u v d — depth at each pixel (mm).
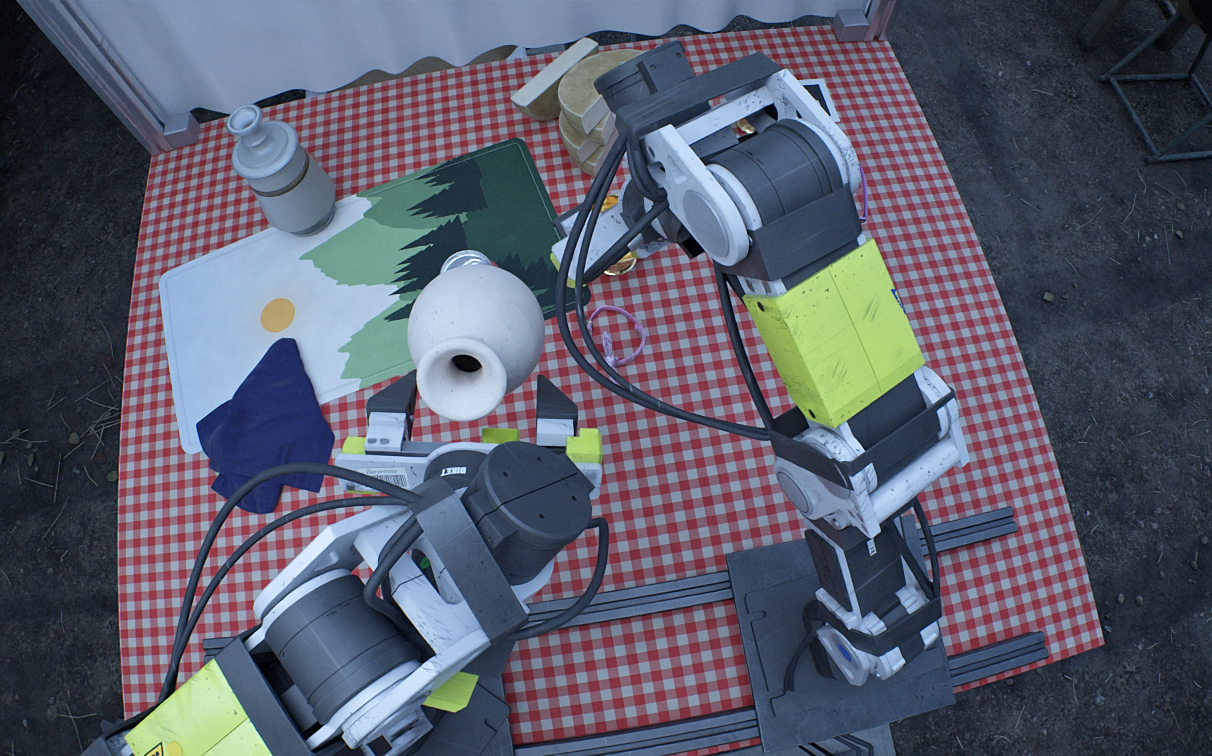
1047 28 2077
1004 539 738
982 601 715
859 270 351
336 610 294
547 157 916
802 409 385
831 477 375
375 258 868
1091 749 1342
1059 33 2067
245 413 770
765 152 329
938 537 717
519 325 474
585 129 805
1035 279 1750
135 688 688
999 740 1363
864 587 507
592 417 795
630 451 781
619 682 698
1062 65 2019
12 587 1492
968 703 1396
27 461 1611
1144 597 1458
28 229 1864
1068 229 1801
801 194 329
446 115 944
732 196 328
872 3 943
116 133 1979
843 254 351
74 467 1606
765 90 361
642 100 356
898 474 383
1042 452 771
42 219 1875
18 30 2205
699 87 353
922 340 821
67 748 1360
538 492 328
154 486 771
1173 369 1654
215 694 289
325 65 922
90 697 1405
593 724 683
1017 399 794
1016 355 813
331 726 285
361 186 907
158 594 727
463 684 356
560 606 697
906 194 892
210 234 889
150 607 721
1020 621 706
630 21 972
